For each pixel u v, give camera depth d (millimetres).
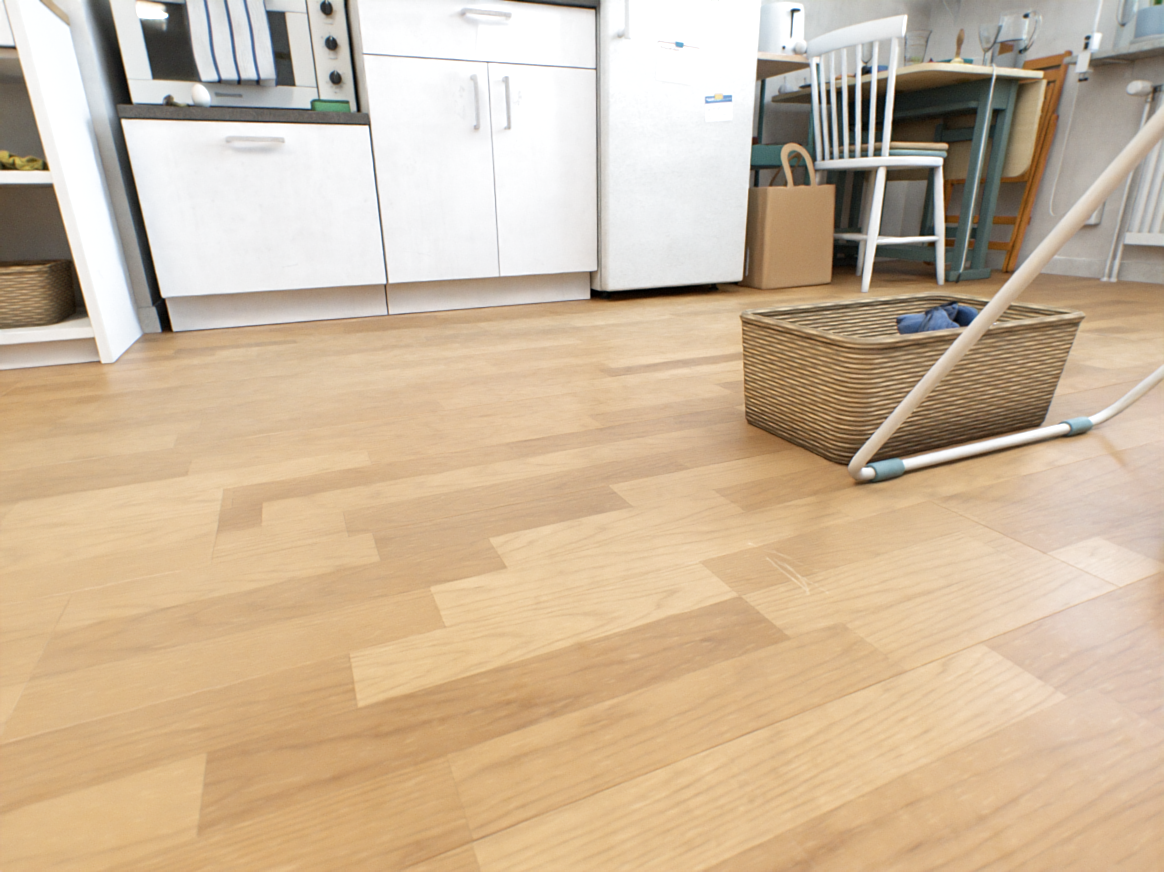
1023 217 2762
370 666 497
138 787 397
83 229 1414
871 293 2325
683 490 788
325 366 1414
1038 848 351
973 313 1033
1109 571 605
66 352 1464
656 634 528
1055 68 2674
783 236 2405
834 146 2406
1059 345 925
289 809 381
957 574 605
